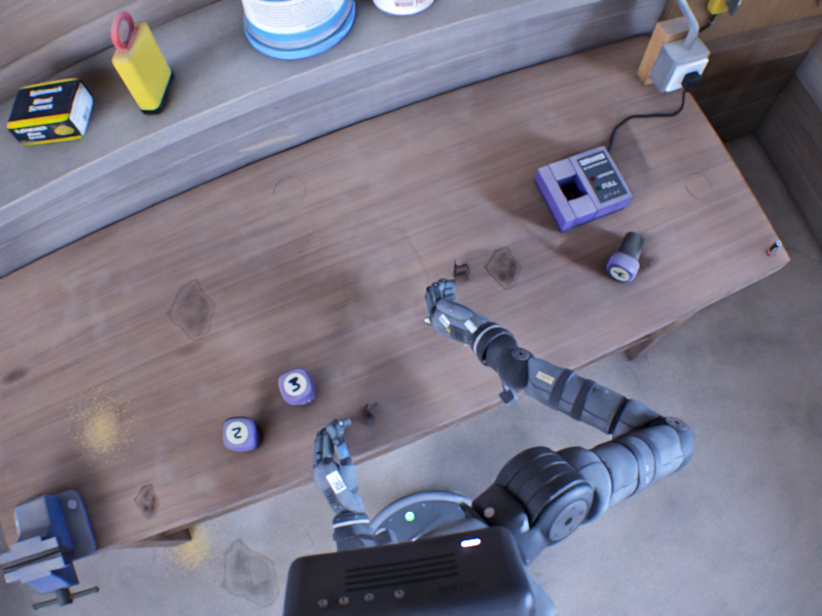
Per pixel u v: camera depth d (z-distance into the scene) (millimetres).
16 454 1147
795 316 2111
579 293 1227
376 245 1265
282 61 855
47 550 972
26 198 811
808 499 1911
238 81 847
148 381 1191
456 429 2028
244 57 860
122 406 1177
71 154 822
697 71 1258
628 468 754
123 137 827
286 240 1272
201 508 1118
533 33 1290
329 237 1272
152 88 791
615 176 1232
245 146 1273
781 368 2055
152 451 1150
